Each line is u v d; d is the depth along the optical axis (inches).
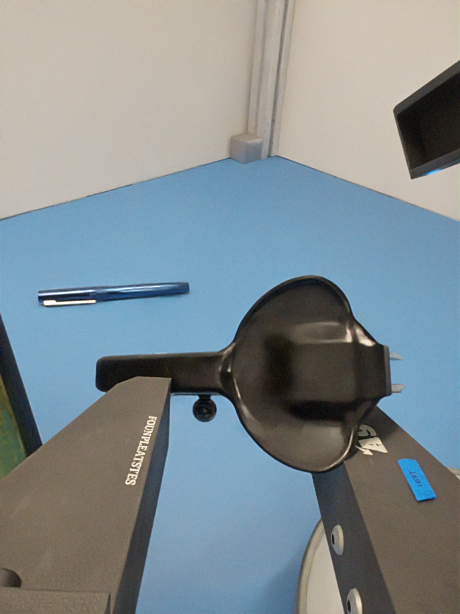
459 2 20.34
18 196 21.79
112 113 23.09
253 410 4.78
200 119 27.14
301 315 4.60
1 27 18.17
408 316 17.00
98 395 13.22
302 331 4.57
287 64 27.78
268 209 24.08
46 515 3.33
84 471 3.76
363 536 3.47
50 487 3.58
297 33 26.59
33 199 22.37
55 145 21.85
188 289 17.27
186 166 28.12
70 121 21.81
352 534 3.73
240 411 4.84
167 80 24.37
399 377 14.38
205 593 9.19
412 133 6.18
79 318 16.02
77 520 3.30
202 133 27.75
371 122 25.37
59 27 19.59
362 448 4.30
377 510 3.59
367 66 24.35
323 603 8.69
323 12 24.99
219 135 28.79
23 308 16.33
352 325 4.32
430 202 24.68
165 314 16.43
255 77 28.09
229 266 19.28
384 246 21.34
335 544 3.99
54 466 3.80
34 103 20.32
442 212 24.42
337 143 27.43
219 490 10.99
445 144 6.02
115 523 3.29
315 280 4.43
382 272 19.45
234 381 4.97
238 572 9.53
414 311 17.27
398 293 18.21
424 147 6.27
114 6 20.73
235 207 24.09
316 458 4.24
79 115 21.97
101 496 3.52
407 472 4.01
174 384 5.25
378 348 4.17
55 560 2.99
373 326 16.42
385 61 23.58
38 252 19.48
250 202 24.70
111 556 3.04
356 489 3.78
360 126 25.94
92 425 4.34
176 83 24.84
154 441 4.17
